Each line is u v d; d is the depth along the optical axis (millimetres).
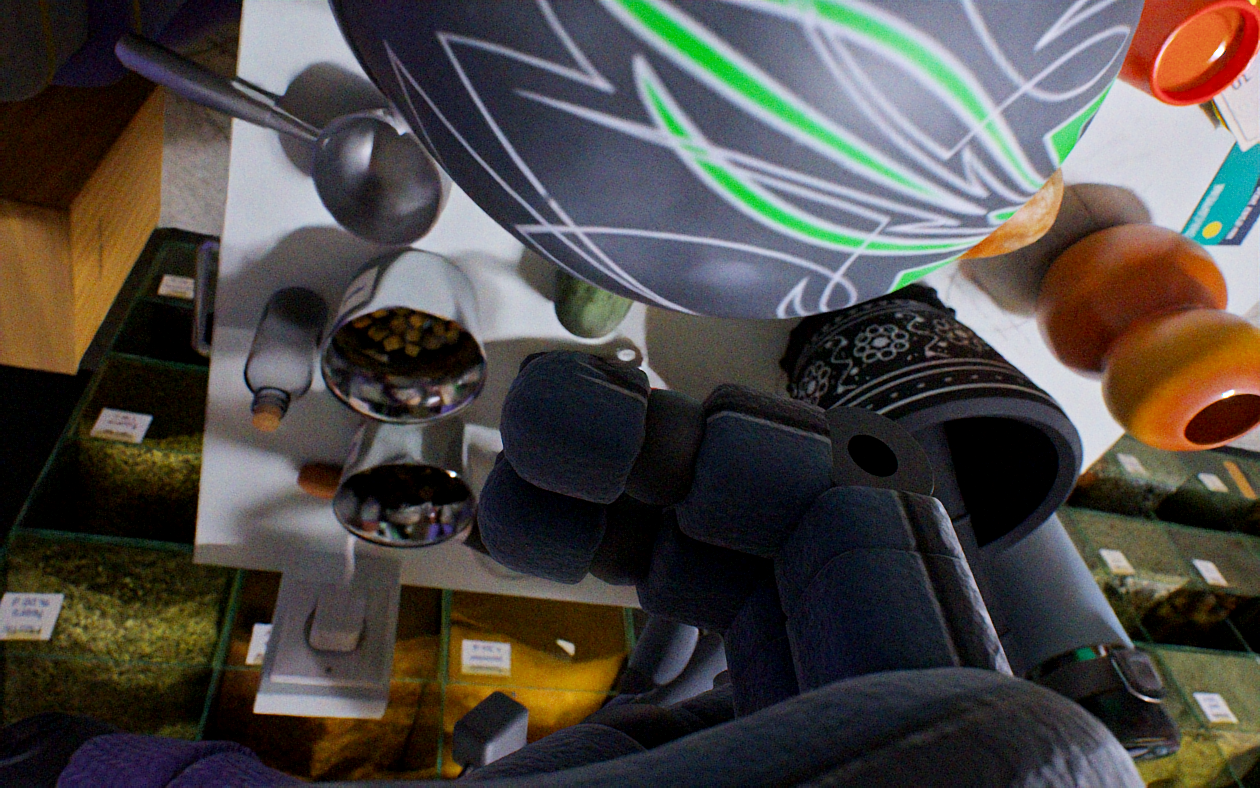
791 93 197
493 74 210
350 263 533
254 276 531
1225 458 2354
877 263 256
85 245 1182
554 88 204
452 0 204
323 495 635
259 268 527
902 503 99
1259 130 523
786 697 100
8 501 1511
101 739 429
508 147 225
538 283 560
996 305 621
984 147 227
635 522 114
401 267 513
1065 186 558
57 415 1672
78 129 1211
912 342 517
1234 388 474
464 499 624
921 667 83
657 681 384
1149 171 558
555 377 103
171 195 1542
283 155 481
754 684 106
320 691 629
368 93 463
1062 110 237
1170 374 484
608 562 114
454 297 510
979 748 51
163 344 1554
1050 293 562
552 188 230
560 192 230
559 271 522
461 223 523
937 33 197
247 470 642
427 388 556
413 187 491
